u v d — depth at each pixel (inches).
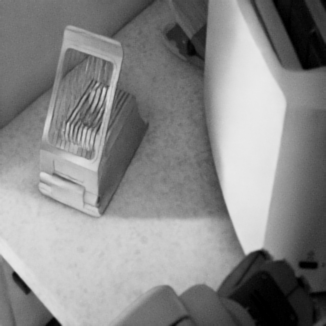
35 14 31.14
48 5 31.49
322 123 19.94
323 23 22.52
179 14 32.27
